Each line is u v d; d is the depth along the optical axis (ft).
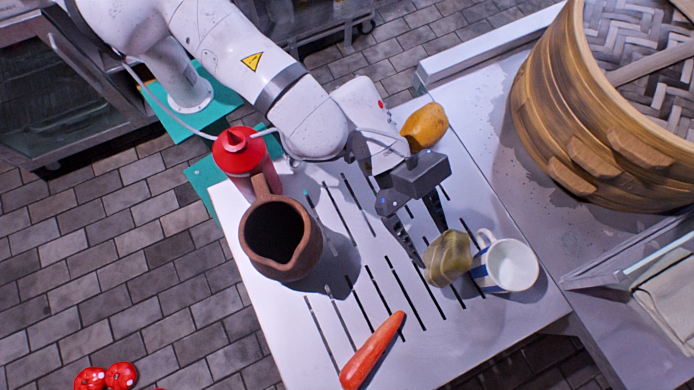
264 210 1.812
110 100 4.382
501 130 2.476
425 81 2.565
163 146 5.523
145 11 1.320
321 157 1.446
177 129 3.182
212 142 3.773
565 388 4.466
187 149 5.514
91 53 3.980
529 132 2.339
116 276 4.882
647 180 1.905
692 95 1.764
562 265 2.178
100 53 4.239
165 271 4.911
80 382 4.267
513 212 2.286
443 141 2.448
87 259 4.959
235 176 1.756
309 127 1.374
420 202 2.305
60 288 4.832
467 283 2.141
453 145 2.439
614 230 2.250
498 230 2.247
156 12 1.347
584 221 2.268
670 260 2.100
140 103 5.003
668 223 2.222
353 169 2.378
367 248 2.207
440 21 6.342
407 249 1.826
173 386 4.455
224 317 4.727
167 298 4.795
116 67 4.176
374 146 1.626
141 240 5.049
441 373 1.982
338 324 2.063
